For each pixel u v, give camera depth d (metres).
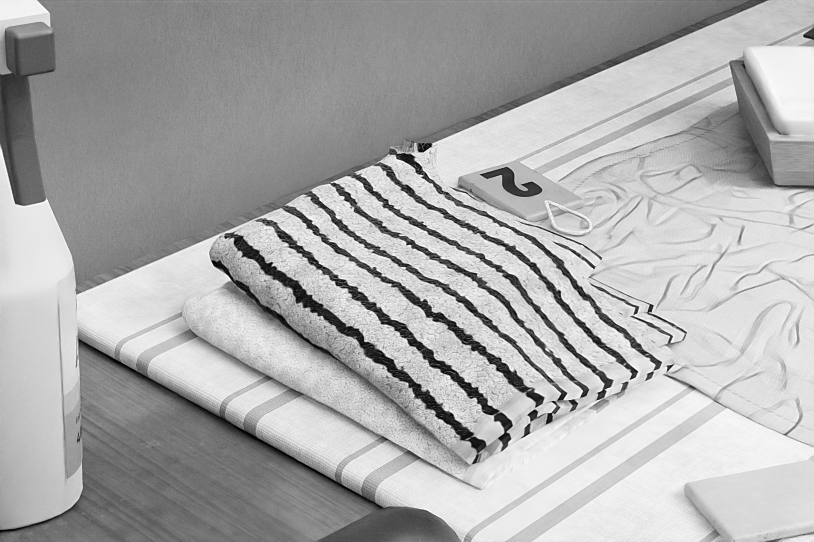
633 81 1.250
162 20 0.985
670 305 0.976
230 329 0.900
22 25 0.685
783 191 1.106
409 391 0.836
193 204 1.052
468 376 0.838
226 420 0.878
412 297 0.872
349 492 0.836
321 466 0.840
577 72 1.305
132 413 0.885
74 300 0.775
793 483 0.821
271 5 1.045
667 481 0.832
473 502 0.811
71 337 0.777
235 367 0.901
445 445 0.833
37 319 0.758
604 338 0.890
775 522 0.795
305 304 0.878
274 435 0.857
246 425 0.867
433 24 1.162
